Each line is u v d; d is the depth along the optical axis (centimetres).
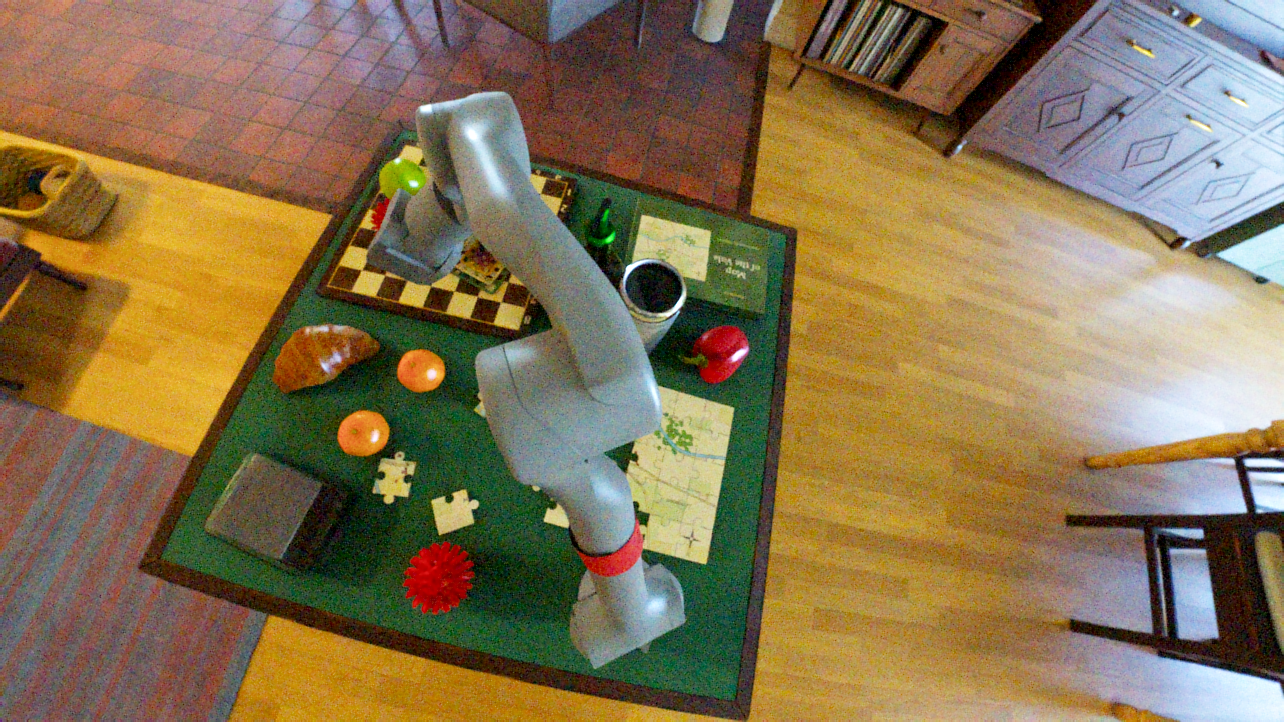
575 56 193.1
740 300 66.8
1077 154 189.9
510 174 21.0
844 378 152.4
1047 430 159.2
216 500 48.7
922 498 140.2
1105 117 171.5
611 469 24.9
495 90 177.2
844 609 123.1
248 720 90.5
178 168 140.1
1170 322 198.3
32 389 106.8
